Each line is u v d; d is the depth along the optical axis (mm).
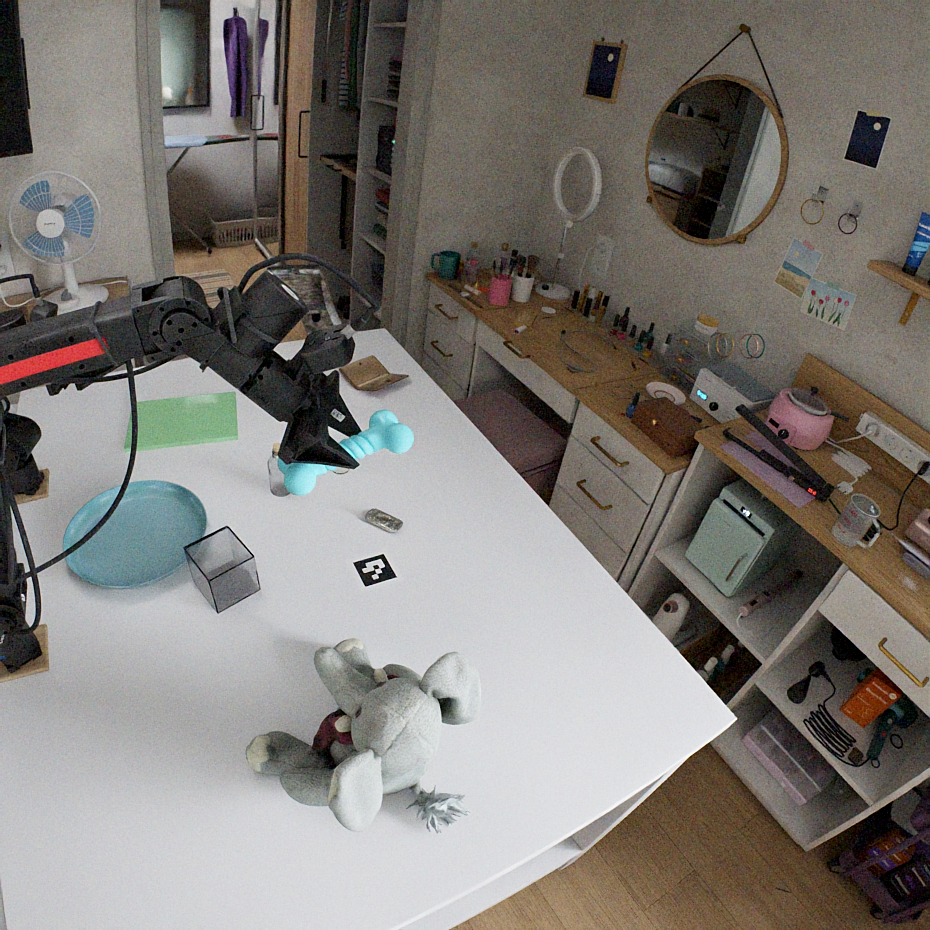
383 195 2412
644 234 1887
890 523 1157
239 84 3864
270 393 573
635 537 1570
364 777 479
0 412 491
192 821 547
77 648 685
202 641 738
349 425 672
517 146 2094
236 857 527
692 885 1237
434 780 639
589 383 1655
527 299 2082
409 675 673
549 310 2046
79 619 721
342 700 548
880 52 1043
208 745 624
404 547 937
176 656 711
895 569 1032
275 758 593
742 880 1246
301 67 2805
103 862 486
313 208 3027
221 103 3910
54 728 590
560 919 1157
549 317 1999
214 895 489
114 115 1340
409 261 2171
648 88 1676
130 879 480
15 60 1033
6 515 497
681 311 1844
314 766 592
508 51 1818
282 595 824
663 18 1528
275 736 612
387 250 2200
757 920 1158
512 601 878
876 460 1322
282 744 607
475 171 2078
